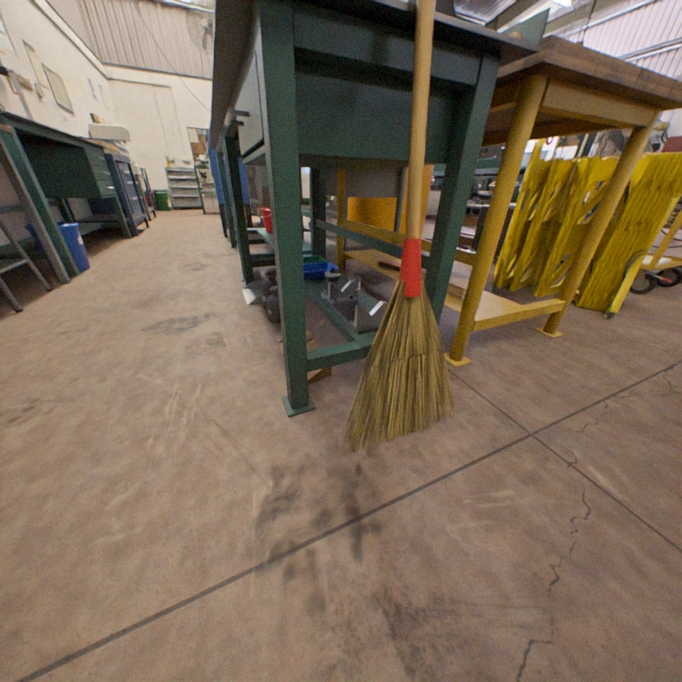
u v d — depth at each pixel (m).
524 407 0.763
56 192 2.236
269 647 0.358
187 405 0.745
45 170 2.156
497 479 0.572
